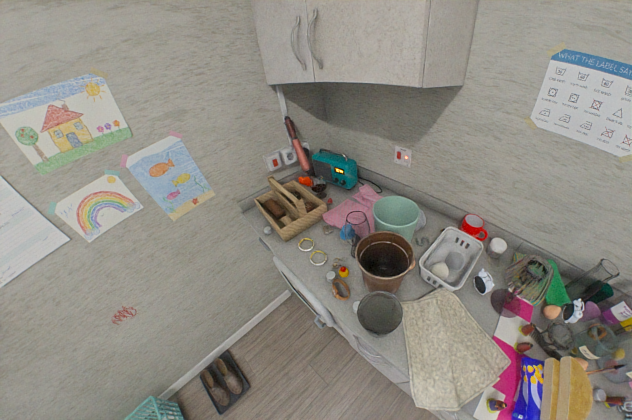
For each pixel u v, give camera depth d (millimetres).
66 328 361
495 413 325
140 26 298
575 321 426
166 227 620
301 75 525
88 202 370
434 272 573
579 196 452
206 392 911
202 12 394
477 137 588
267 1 417
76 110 269
